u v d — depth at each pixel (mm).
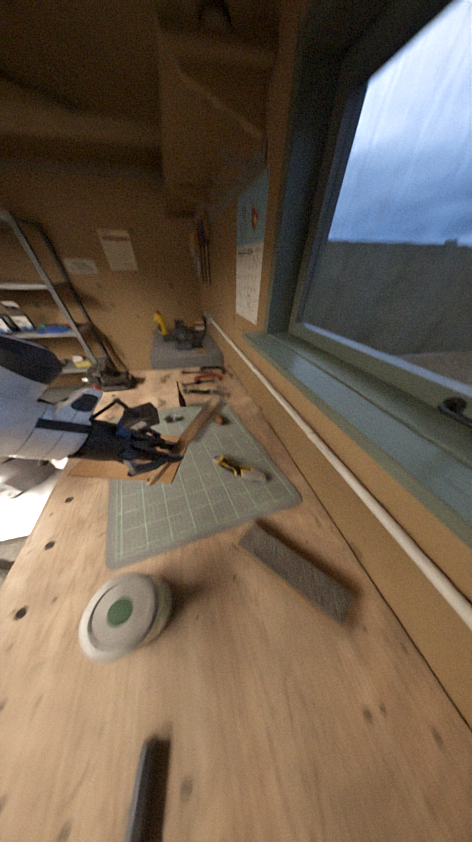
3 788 238
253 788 239
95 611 289
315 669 310
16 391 276
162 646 328
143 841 212
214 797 235
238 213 700
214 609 365
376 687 297
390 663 316
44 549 441
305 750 258
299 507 522
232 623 350
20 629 343
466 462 222
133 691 293
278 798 234
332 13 277
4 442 222
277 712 280
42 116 901
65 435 252
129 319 2085
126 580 317
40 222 1493
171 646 329
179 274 1891
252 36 358
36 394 303
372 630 344
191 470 613
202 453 670
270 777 244
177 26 340
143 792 229
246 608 366
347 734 267
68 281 1766
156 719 275
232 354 1198
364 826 223
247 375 979
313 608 352
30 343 282
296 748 259
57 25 772
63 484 574
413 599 321
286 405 588
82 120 927
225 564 420
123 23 701
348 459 404
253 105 436
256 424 802
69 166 1342
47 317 1931
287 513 509
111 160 1358
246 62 388
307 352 508
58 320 1967
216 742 262
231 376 1161
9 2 740
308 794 236
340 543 454
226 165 724
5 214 1204
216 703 286
